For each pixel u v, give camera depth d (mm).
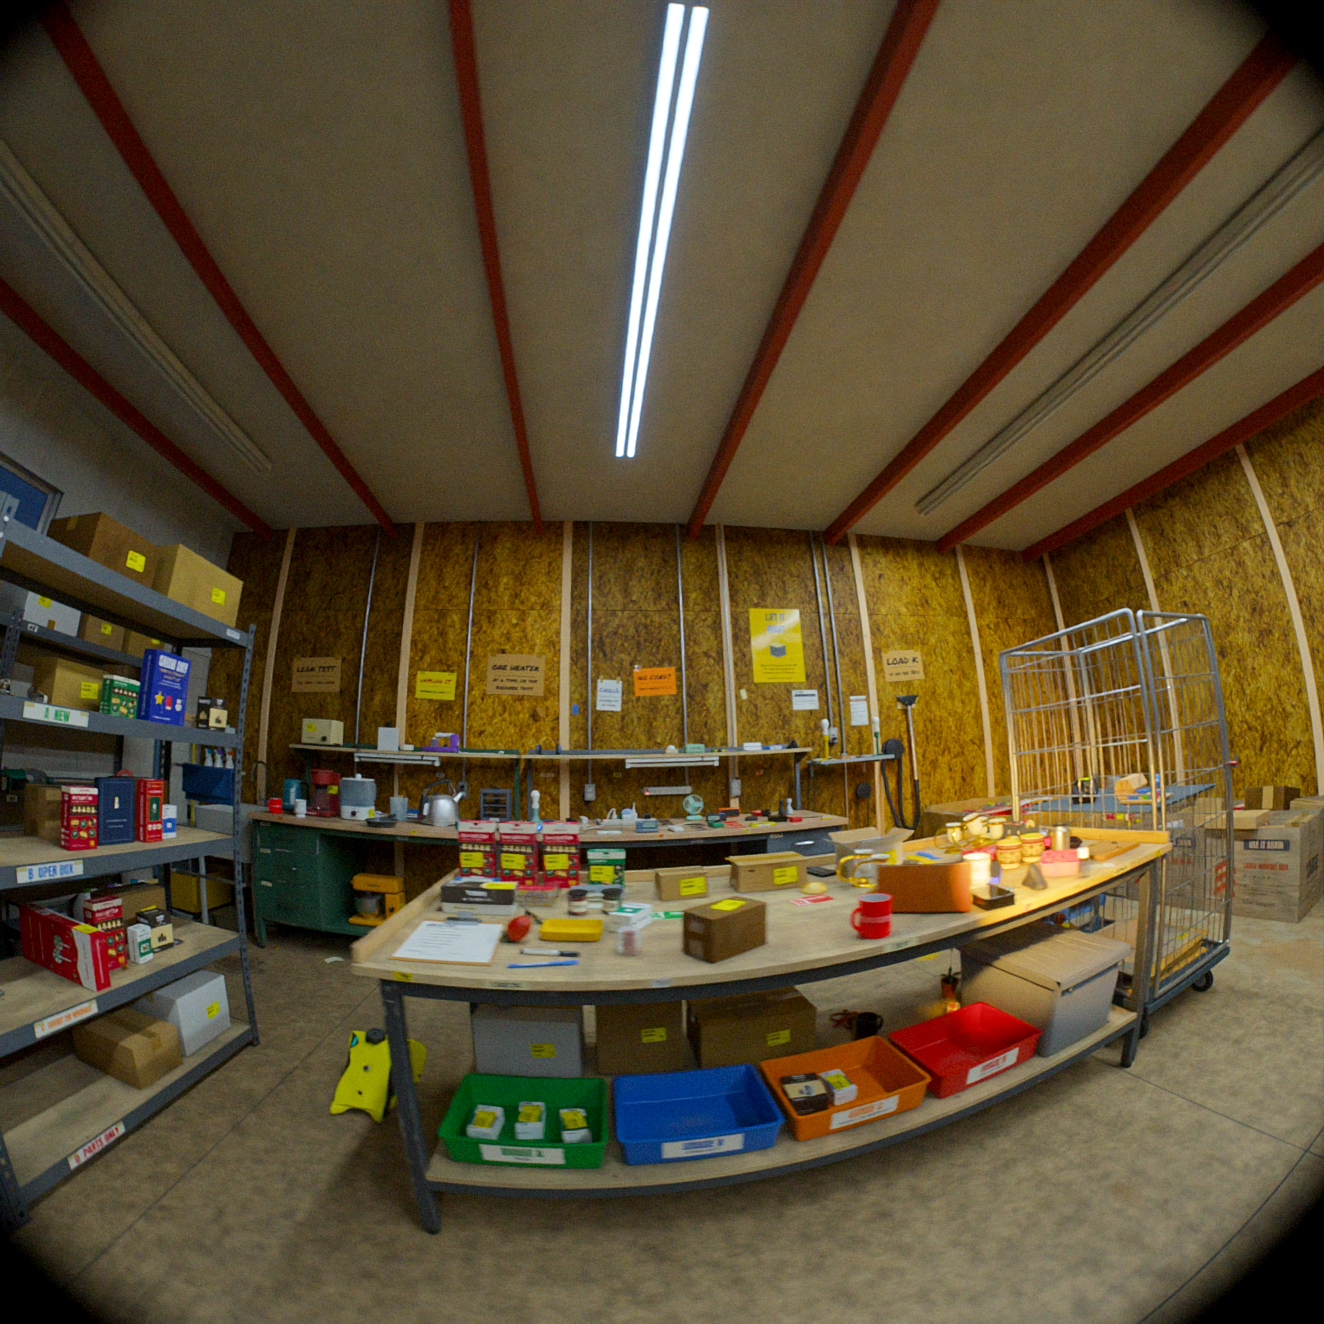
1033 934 1336
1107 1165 579
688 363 2303
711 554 4024
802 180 1301
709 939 963
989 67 743
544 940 1100
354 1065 1243
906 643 4022
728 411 2677
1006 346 1889
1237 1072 611
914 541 4287
